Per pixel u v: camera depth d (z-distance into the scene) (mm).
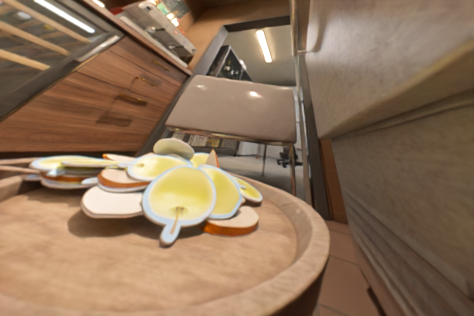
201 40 1826
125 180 179
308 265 106
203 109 772
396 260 152
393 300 163
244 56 3655
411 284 129
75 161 213
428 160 108
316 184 570
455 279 92
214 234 148
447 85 75
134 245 121
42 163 200
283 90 925
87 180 180
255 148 3110
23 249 103
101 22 733
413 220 127
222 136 716
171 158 259
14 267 91
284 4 2018
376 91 112
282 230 173
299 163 1798
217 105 795
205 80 918
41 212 146
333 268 289
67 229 128
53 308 63
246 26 1963
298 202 226
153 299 84
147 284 92
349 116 171
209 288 95
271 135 715
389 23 92
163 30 1098
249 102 829
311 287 93
